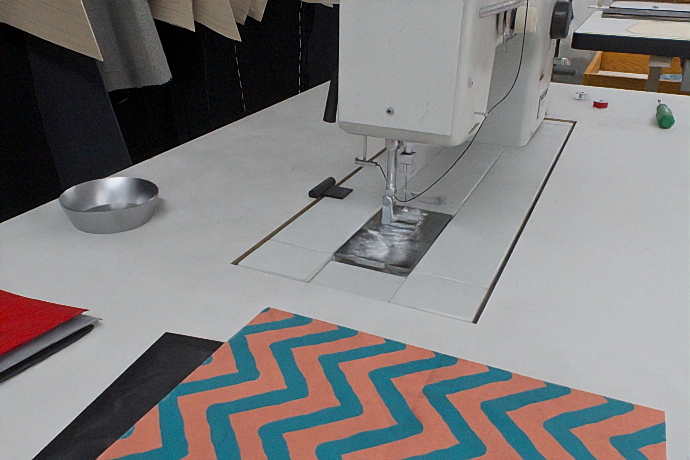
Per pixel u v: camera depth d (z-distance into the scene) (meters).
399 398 0.337
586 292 0.443
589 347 0.384
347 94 0.466
